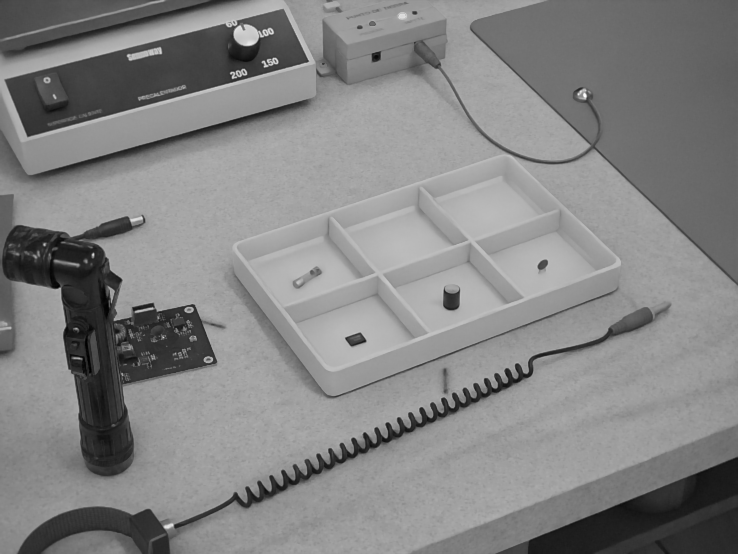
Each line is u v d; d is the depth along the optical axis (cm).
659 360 93.7
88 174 107.5
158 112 107.6
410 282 98.4
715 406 90.9
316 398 91.3
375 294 97.4
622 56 118.3
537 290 97.9
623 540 166.9
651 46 119.3
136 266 100.2
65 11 108.7
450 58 118.4
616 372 93.0
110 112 106.3
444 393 91.6
